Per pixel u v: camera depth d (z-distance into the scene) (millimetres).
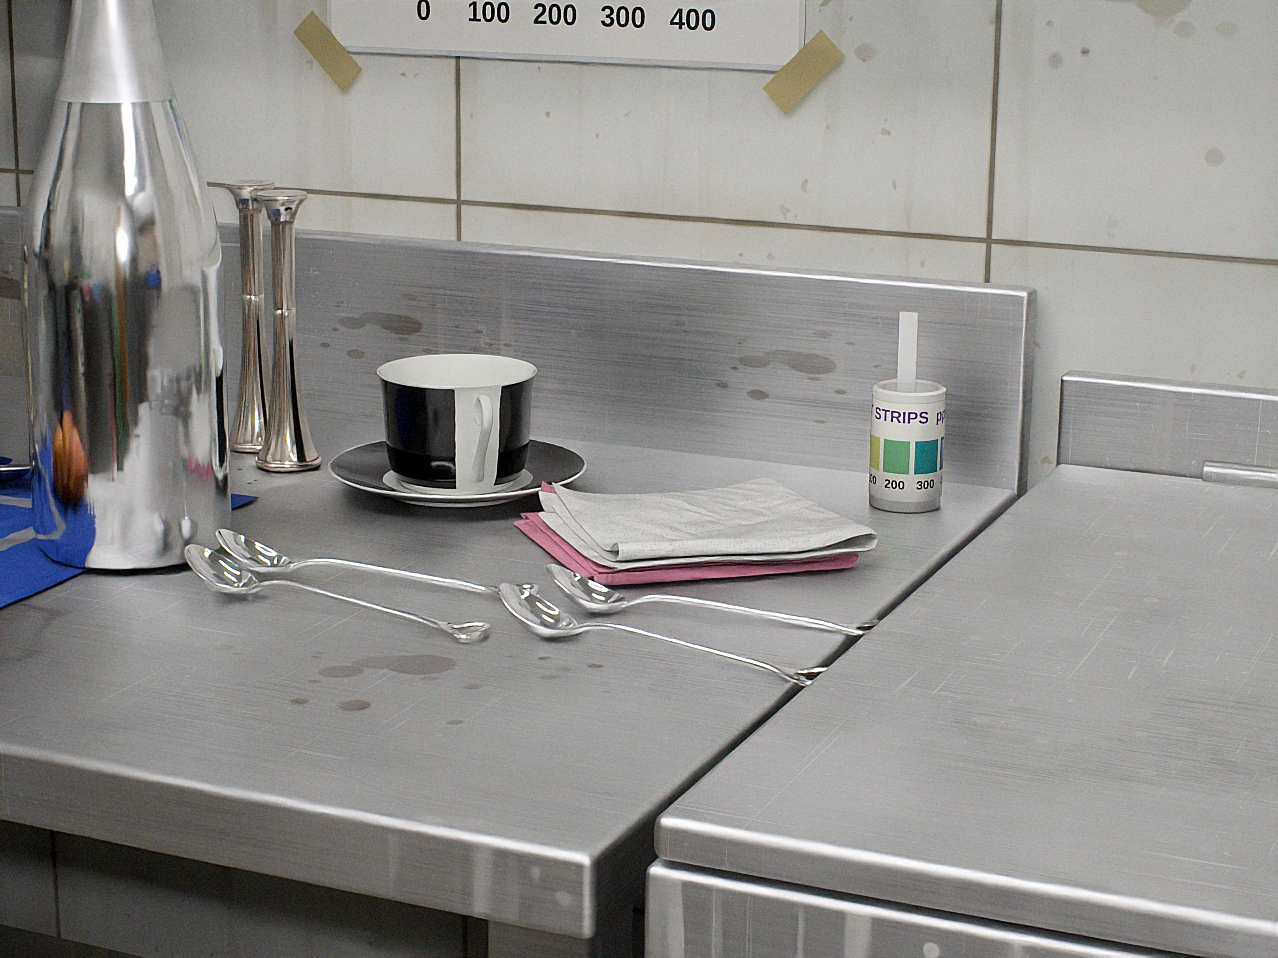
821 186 1237
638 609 1006
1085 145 1177
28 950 1501
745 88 1242
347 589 1029
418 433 1153
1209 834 733
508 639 965
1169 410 1167
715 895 740
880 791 765
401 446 1162
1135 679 873
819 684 865
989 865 709
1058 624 935
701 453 1274
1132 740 812
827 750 800
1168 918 682
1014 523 1079
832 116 1226
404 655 945
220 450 1059
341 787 809
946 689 861
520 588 978
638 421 1285
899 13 1200
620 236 1290
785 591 1033
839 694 854
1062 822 741
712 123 1254
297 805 798
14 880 1570
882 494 1161
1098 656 898
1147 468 1178
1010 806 754
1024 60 1180
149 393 1023
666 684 915
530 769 827
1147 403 1171
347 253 1335
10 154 1441
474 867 774
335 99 1342
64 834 1543
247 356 1258
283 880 1479
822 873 724
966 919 712
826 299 1226
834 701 847
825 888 727
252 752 840
